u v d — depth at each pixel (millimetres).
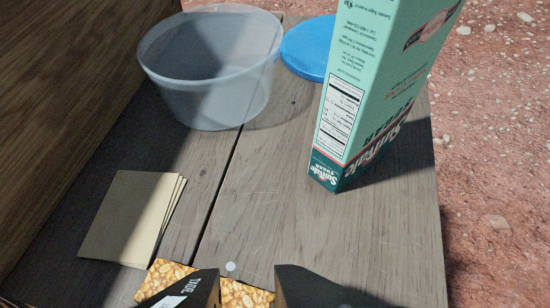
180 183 300
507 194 1105
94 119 332
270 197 283
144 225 274
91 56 312
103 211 288
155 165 321
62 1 268
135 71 387
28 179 267
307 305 104
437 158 1229
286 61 386
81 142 320
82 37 296
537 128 1256
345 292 114
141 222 277
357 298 107
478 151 1225
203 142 333
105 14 320
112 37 336
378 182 279
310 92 360
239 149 321
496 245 1006
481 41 1619
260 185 292
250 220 271
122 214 284
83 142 322
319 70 368
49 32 261
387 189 274
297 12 2007
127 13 353
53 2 260
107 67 337
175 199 291
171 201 288
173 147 333
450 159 1219
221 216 277
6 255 260
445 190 1142
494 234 1027
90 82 317
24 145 258
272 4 2113
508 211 1066
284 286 124
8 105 238
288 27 447
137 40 379
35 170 272
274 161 307
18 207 263
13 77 238
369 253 242
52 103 277
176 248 264
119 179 309
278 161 306
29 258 275
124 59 362
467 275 963
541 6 1743
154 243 263
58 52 273
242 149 321
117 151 340
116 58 348
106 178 319
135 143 344
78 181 321
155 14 407
